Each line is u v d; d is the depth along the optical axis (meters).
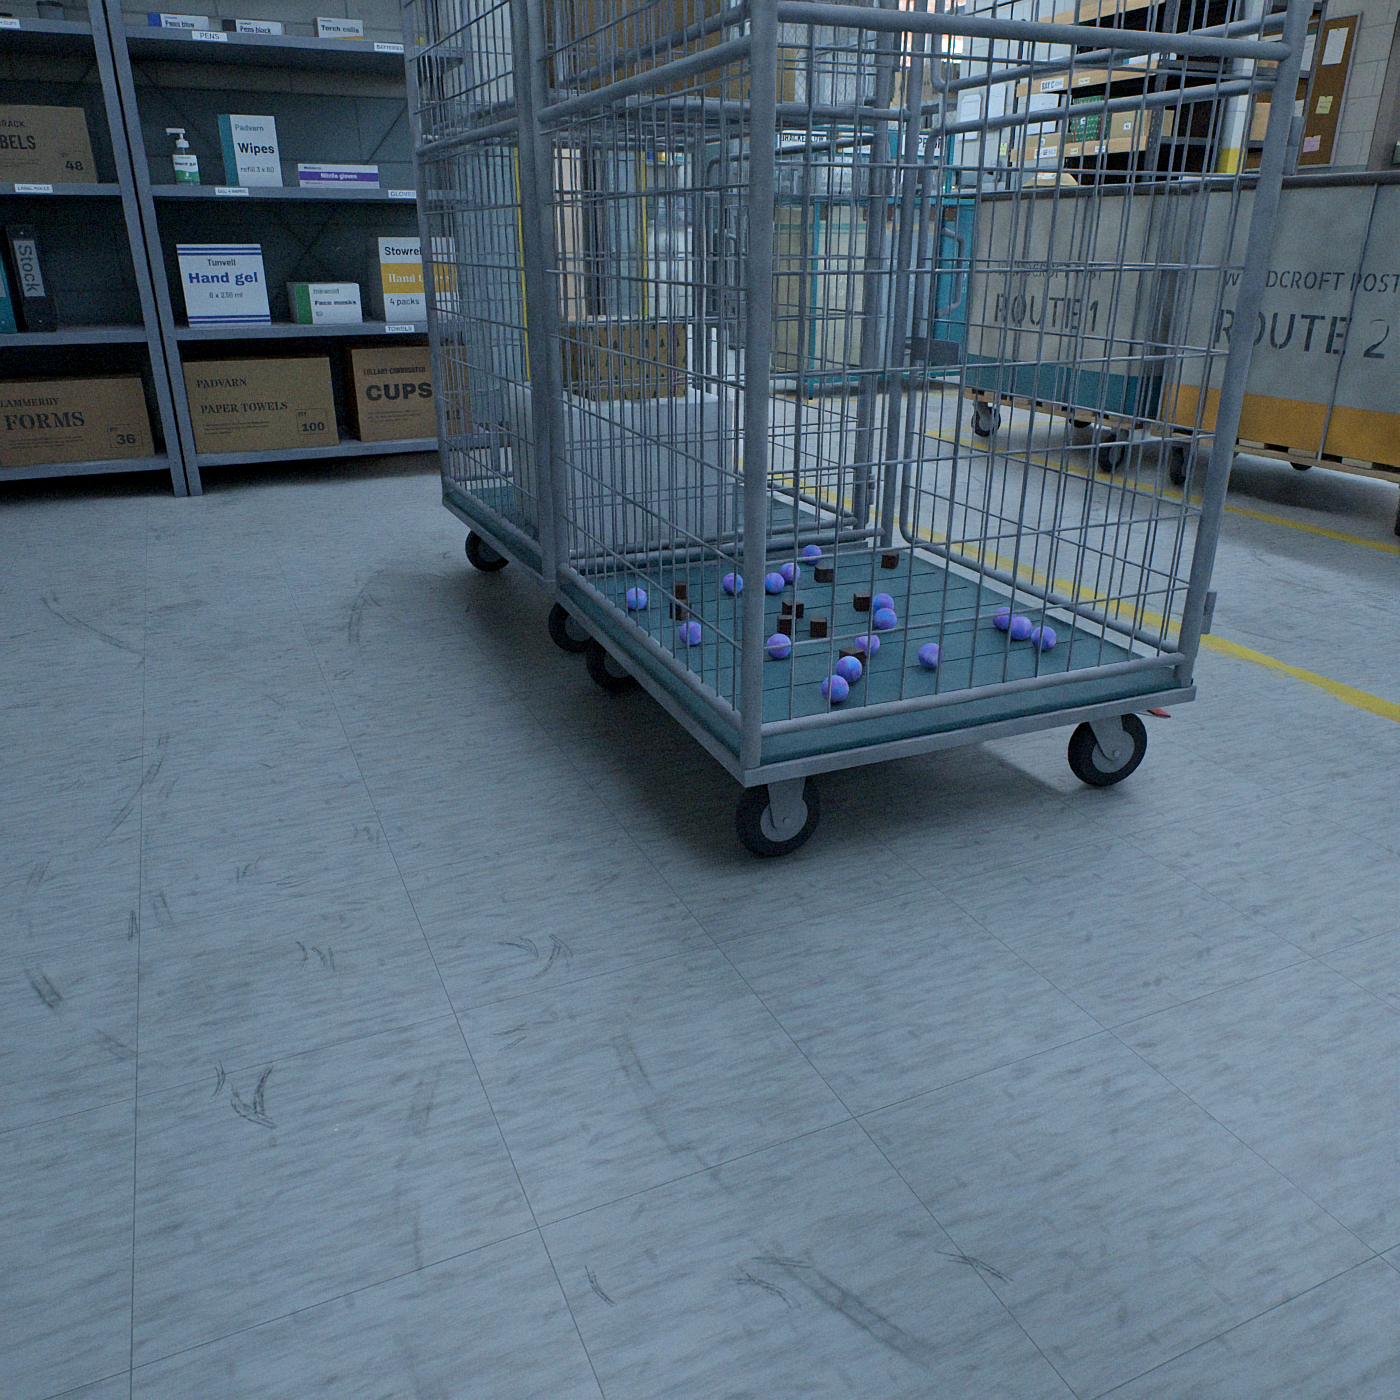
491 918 1.352
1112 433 3.924
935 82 1.912
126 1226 0.930
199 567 2.788
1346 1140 1.020
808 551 2.094
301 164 3.469
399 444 3.767
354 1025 1.168
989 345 4.374
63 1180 0.976
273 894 1.401
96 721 1.901
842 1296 0.869
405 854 1.492
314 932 1.324
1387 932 1.326
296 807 1.615
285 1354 0.824
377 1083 1.088
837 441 4.521
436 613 2.448
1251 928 1.333
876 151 2.043
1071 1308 0.860
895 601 1.898
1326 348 3.107
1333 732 1.862
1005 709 1.464
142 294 3.312
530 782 1.689
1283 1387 0.801
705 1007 1.196
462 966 1.263
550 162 1.743
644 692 2.024
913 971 1.255
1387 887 1.418
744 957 1.279
